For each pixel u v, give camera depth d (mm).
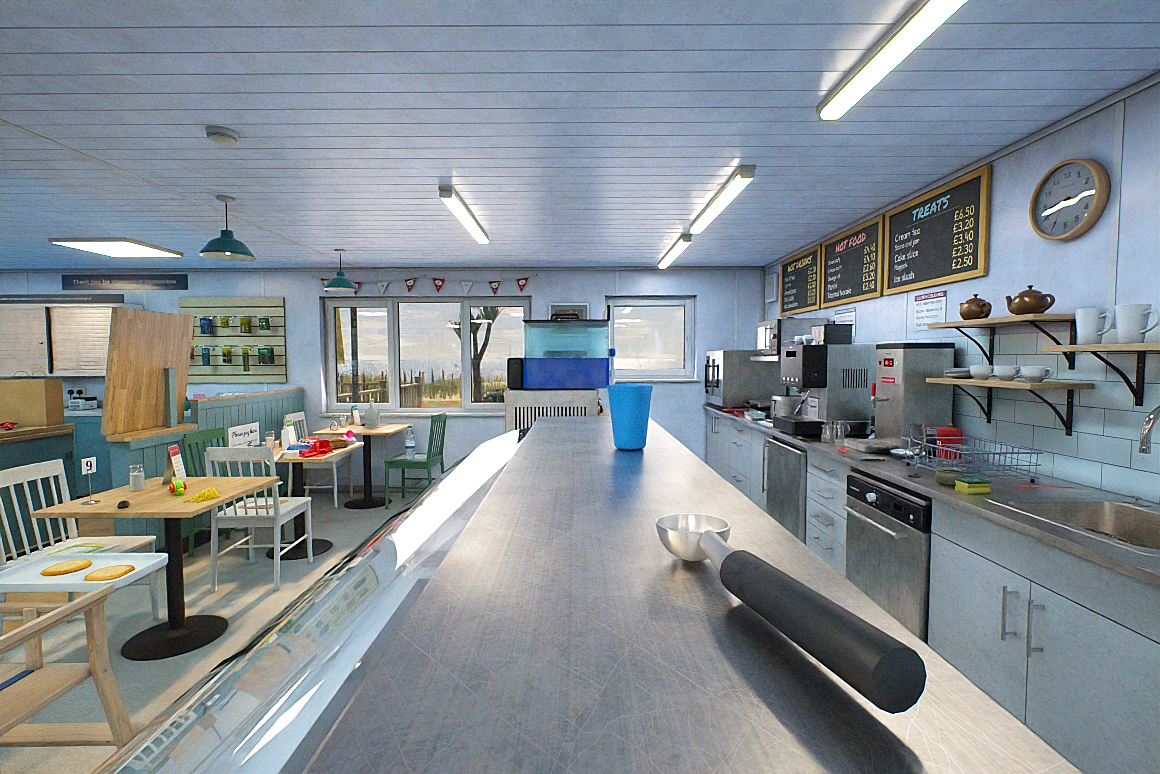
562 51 1640
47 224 3709
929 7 1363
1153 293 1796
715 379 5299
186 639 2647
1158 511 1684
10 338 5317
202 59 1677
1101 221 1973
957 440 2556
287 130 2199
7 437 3569
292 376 5564
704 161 2562
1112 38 1582
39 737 1537
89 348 5345
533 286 5512
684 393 5565
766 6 1433
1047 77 1802
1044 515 1813
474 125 2158
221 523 3245
